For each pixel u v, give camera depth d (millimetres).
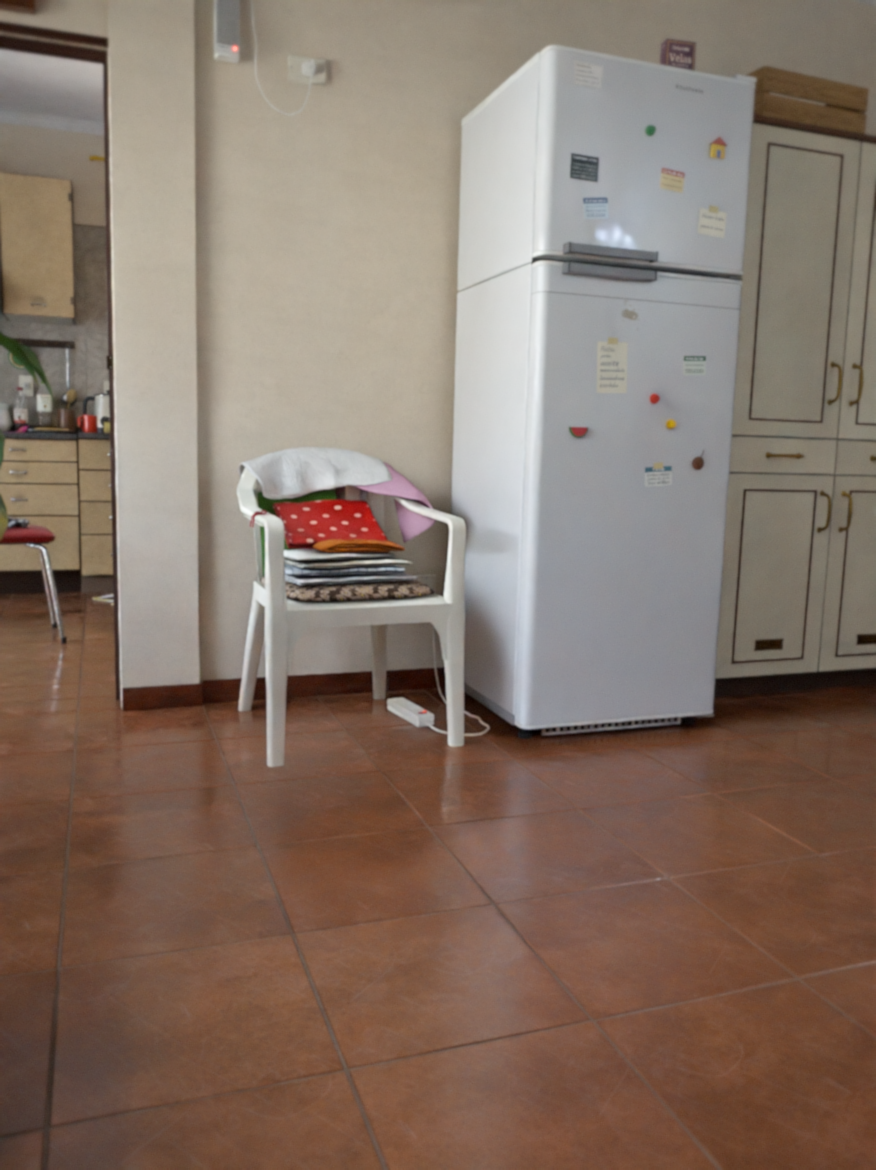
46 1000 1422
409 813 2193
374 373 3120
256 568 3080
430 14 3016
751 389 3120
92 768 2434
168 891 1780
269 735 2480
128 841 1997
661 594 2798
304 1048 1326
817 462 3257
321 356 3054
